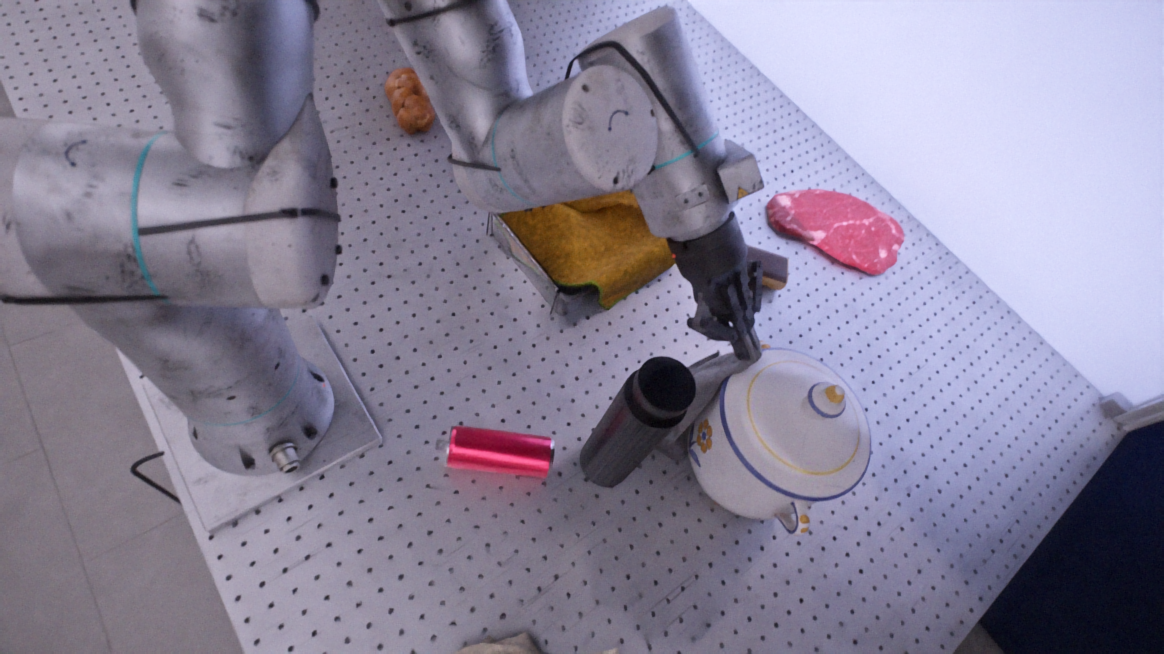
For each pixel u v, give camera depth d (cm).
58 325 149.0
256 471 67.5
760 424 64.9
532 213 95.8
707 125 53.5
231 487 66.9
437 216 93.9
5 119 36.8
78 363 145.5
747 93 127.3
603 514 75.7
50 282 37.0
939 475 89.2
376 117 101.7
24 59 92.4
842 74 117.6
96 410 141.1
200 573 129.1
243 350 50.3
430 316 84.8
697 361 90.1
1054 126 93.6
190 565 129.5
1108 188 91.5
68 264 36.1
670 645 69.7
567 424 81.9
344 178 94.4
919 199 115.8
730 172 53.9
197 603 126.3
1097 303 99.2
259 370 54.2
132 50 97.9
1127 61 83.8
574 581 71.0
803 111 128.1
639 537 75.2
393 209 92.8
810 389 63.4
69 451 135.6
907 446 90.6
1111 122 87.9
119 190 35.5
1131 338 97.4
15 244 35.0
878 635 75.3
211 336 47.3
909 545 82.4
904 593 78.8
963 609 79.4
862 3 108.9
